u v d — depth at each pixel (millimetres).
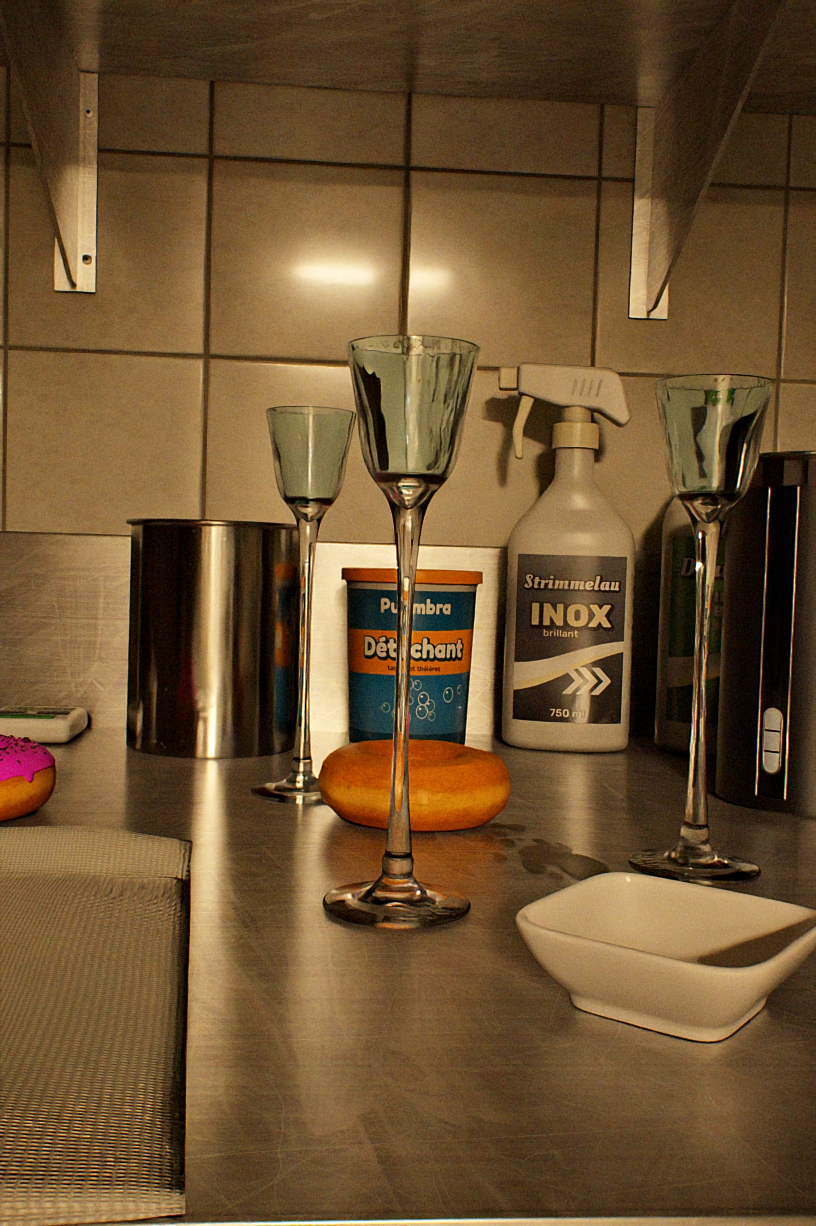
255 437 932
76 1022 333
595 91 912
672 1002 340
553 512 864
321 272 930
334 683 933
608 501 872
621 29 807
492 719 944
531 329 944
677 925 409
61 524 924
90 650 918
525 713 867
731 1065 331
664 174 908
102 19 816
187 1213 249
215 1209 251
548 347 946
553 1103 304
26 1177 247
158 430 926
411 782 582
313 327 931
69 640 916
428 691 822
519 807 667
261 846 560
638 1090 313
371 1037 342
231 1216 246
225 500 932
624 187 945
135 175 916
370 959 408
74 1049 314
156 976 376
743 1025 360
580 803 683
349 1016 357
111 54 872
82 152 909
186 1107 296
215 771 749
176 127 916
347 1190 259
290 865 528
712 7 772
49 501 922
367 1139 282
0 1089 285
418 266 935
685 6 772
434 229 935
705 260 952
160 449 927
